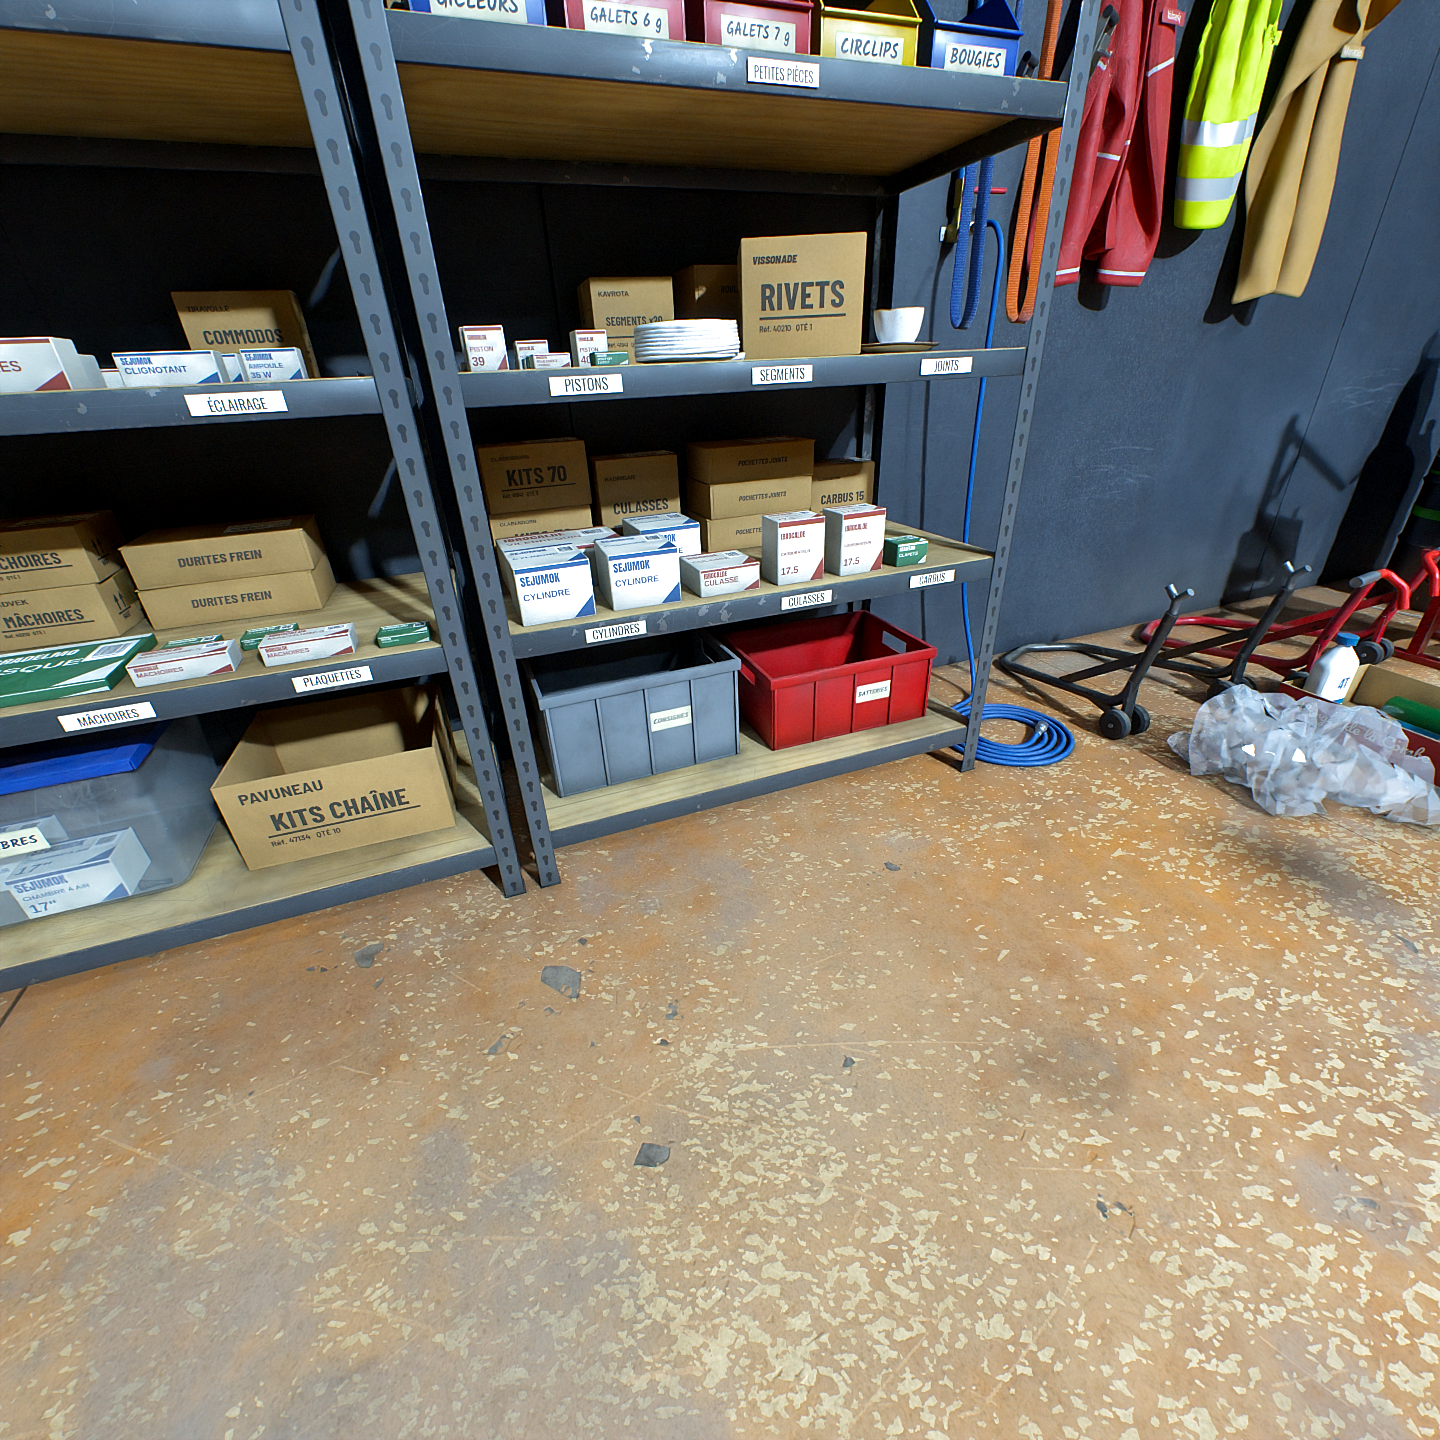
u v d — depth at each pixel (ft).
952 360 3.559
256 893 3.560
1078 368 5.842
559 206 4.032
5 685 2.879
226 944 3.774
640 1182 2.566
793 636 5.390
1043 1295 2.204
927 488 5.813
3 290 3.365
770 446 4.472
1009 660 6.591
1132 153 4.921
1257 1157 2.549
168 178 3.404
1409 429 7.837
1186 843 4.183
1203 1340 2.086
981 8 3.290
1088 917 3.670
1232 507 7.317
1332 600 7.984
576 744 4.119
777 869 4.134
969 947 3.520
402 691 4.528
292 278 3.738
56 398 2.389
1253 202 5.646
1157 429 6.460
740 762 4.532
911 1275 2.268
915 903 3.823
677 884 4.053
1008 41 3.129
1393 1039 2.954
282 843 3.721
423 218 2.533
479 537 3.090
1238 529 7.508
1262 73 5.017
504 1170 2.627
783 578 3.887
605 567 3.595
